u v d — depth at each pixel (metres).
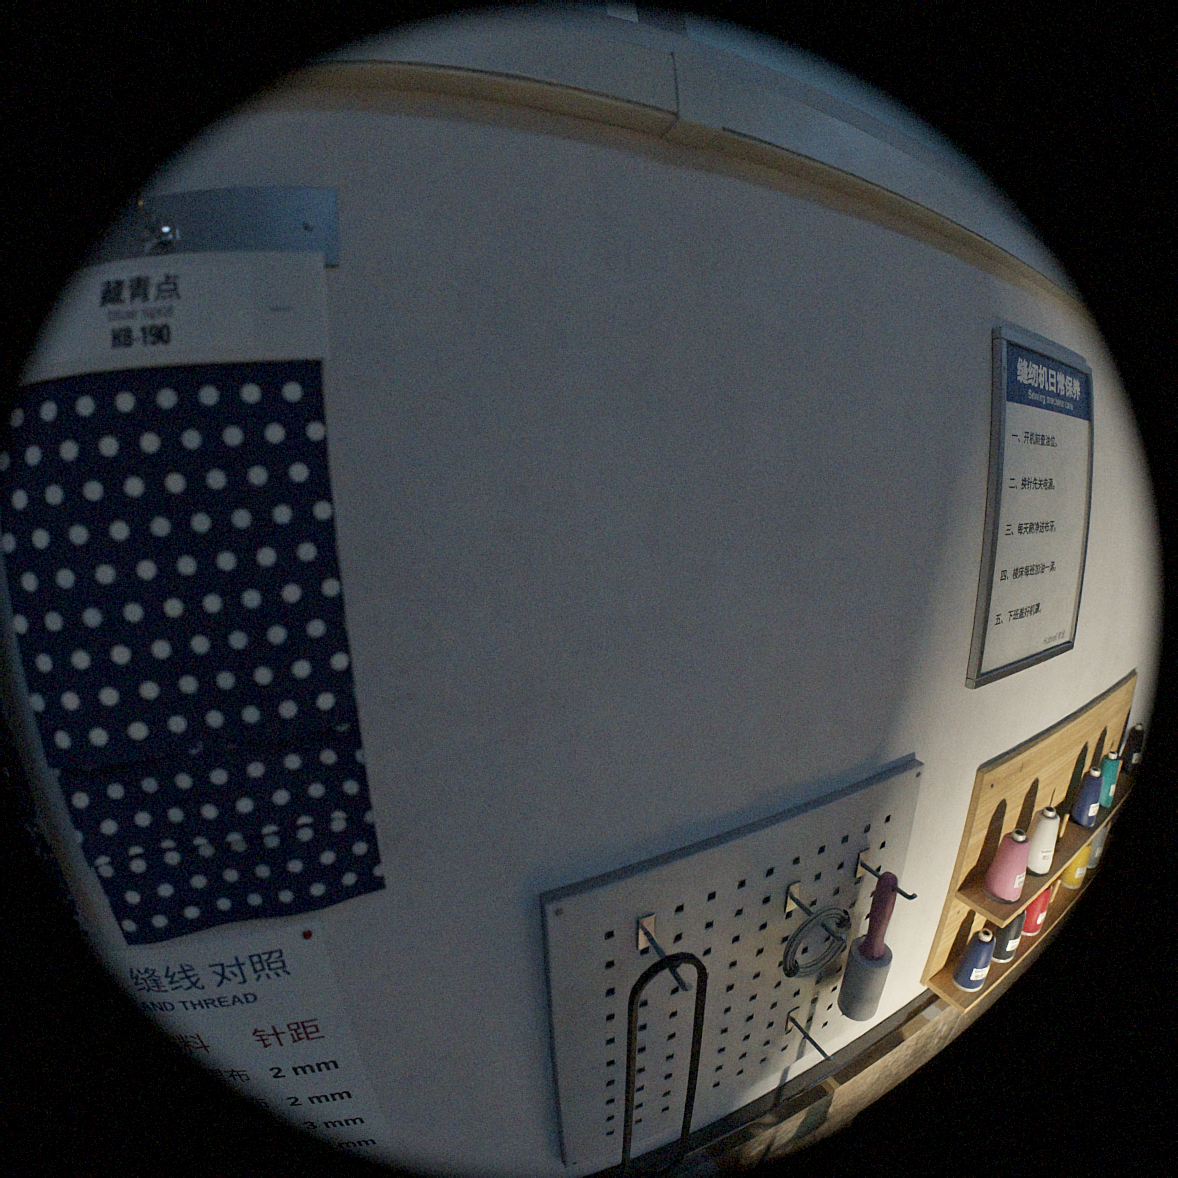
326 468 0.289
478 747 0.393
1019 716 0.715
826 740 0.541
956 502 0.558
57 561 0.242
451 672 0.375
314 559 0.293
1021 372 0.564
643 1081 0.525
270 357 0.266
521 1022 0.461
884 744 0.584
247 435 0.271
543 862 0.435
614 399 0.383
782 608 0.482
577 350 0.366
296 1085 0.385
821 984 0.617
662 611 0.433
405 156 0.300
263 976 0.359
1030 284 0.564
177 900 0.303
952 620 0.593
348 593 0.339
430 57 0.267
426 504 0.347
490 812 0.407
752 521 0.451
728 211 0.389
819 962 0.523
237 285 0.252
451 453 0.347
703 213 0.382
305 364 0.276
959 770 0.668
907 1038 0.768
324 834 0.331
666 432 0.404
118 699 0.264
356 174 0.292
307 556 0.292
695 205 0.378
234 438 0.269
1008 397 0.559
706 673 0.462
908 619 0.558
